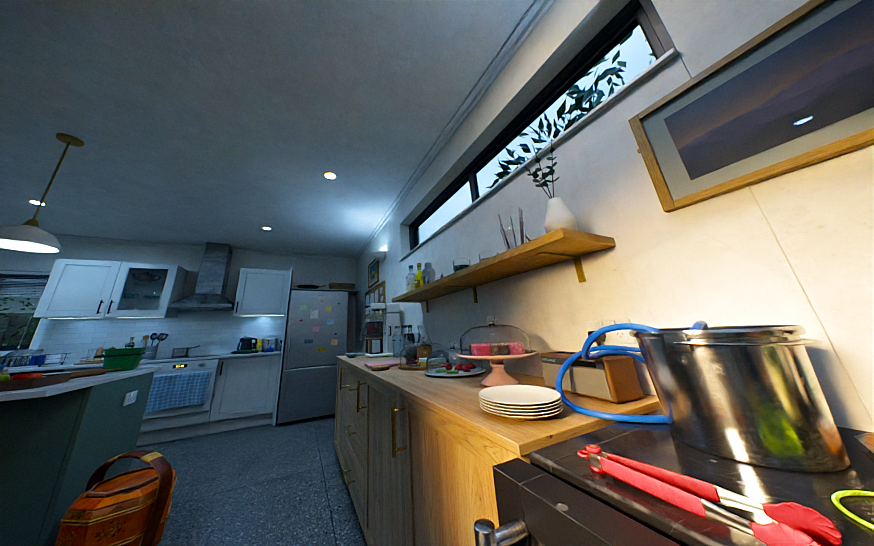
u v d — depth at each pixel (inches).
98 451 50.14
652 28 31.26
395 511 33.54
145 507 42.27
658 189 24.80
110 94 52.33
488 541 10.25
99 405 49.32
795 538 7.16
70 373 47.80
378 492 40.21
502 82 49.01
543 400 20.55
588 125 32.75
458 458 22.13
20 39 42.37
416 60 48.59
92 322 112.07
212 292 126.34
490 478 18.48
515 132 51.51
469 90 55.20
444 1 40.09
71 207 93.54
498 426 18.44
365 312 134.17
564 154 35.56
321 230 124.30
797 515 8.17
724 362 13.17
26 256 109.95
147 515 42.41
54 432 43.91
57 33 41.81
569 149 34.92
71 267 105.97
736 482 10.94
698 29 23.84
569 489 11.20
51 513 41.40
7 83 49.23
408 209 90.03
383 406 41.43
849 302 16.20
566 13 37.16
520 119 49.48
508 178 44.58
